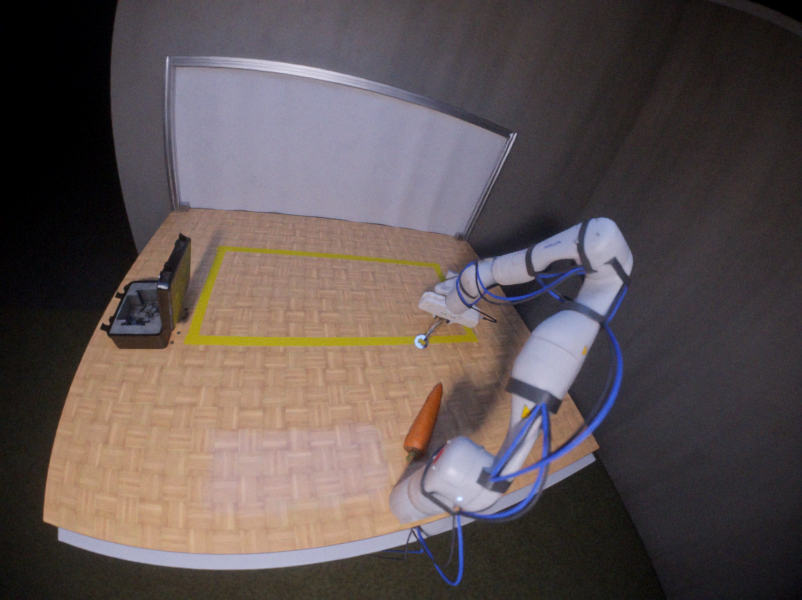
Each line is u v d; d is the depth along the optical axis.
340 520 0.474
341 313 0.909
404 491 0.456
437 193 1.401
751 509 0.602
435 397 0.736
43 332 0.924
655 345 1.392
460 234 1.593
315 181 1.194
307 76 0.833
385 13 0.795
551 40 0.976
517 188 1.604
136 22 0.465
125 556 0.244
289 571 0.800
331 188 1.244
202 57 0.650
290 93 0.894
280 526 0.427
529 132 1.343
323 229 1.252
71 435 0.333
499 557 1.051
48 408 0.715
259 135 0.969
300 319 0.835
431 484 0.341
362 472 0.567
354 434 0.630
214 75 0.740
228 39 0.691
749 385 0.829
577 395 1.909
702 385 1.089
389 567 0.928
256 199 1.159
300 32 0.769
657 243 1.384
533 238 1.966
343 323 0.880
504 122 1.272
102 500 0.292
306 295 0.917
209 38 0.658
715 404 0.998
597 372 1.771
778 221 0.682
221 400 0.571
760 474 0.635
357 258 1.163
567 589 0.934
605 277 0.396
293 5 0.683
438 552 1.026
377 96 0.993
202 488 0.419
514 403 0.372
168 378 0.549
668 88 1.121
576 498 1.381
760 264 0.806
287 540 0.411
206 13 0.582
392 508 0.507
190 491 0.403
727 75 0.724
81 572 0.333
